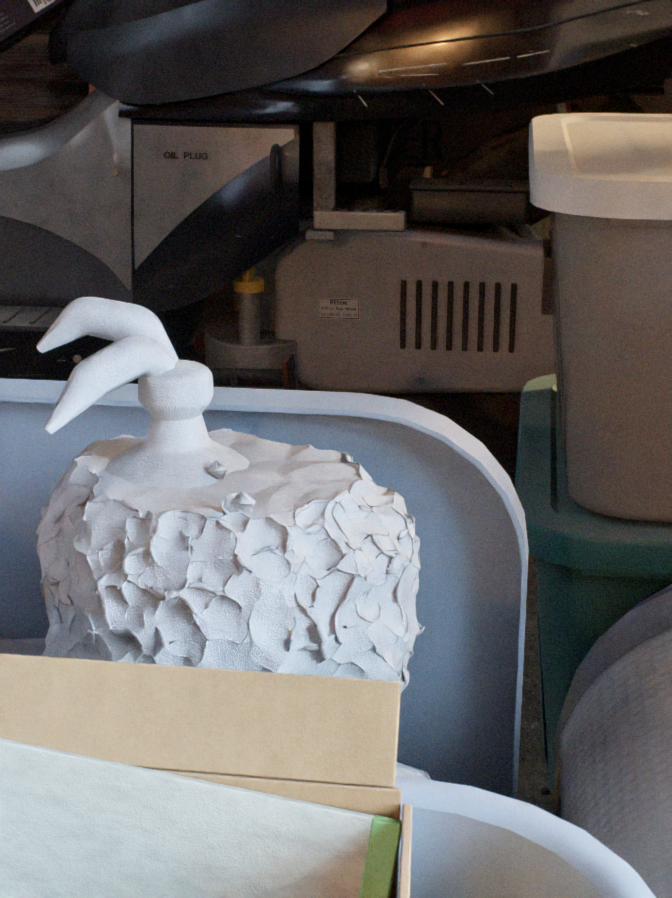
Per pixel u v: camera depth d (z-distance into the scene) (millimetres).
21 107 3876
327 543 865
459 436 1041
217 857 654
